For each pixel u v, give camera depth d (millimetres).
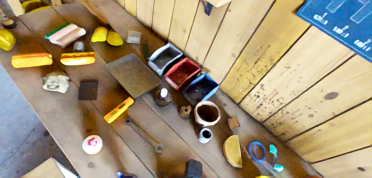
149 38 1138
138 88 903
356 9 494
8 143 1382
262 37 715
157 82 941
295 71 695
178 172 720
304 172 837
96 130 746
